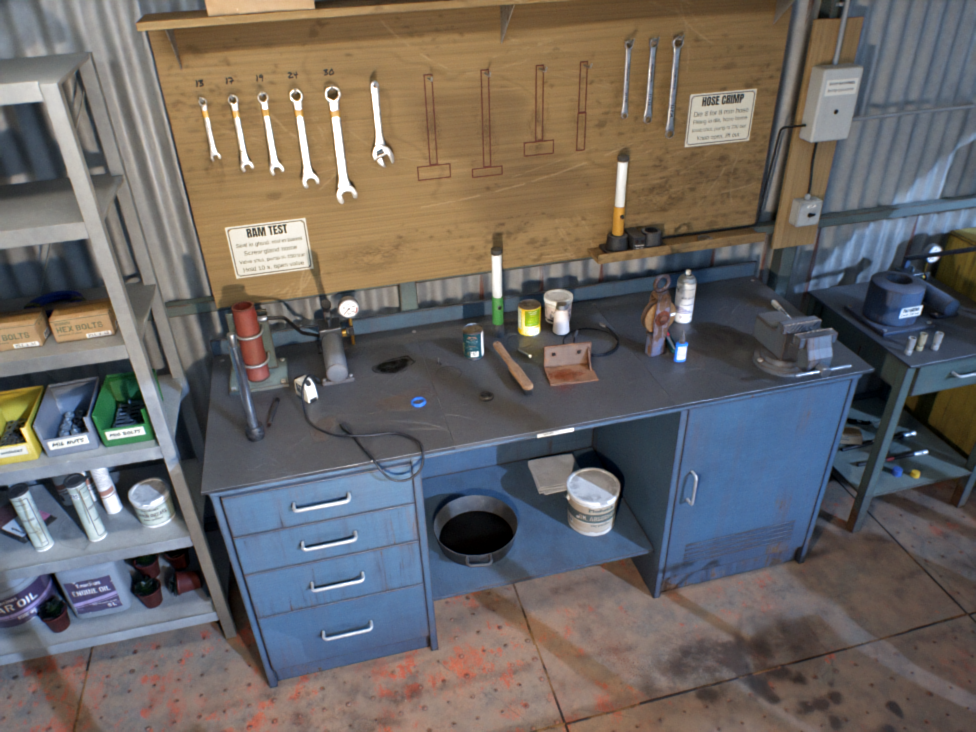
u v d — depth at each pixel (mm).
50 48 1948
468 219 2406
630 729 2263
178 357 2395
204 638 2588
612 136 2378
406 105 2169
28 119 2027
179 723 2322
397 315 2542
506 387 2251
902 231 3012
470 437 2052
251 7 1809
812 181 2678
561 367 2321
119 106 2072
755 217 2677
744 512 2546
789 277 2907
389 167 2253
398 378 2311
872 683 2363
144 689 2427
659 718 2290
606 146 2391
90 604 2466
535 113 2276
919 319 2690
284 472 1951
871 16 2485
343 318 2594
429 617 2427
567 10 2140
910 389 2554
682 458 2328
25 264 2229
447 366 2361
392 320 2548
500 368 2341
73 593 2425
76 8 1911
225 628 2559
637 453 2608
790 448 2431
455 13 2070
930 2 2510
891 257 3048
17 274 2224
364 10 1865
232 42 1970
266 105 2043
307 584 2191
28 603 2427
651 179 2494
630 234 2513
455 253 2458
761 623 2572
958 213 3022
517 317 2615
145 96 2076
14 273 2222
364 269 2408
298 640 2308
